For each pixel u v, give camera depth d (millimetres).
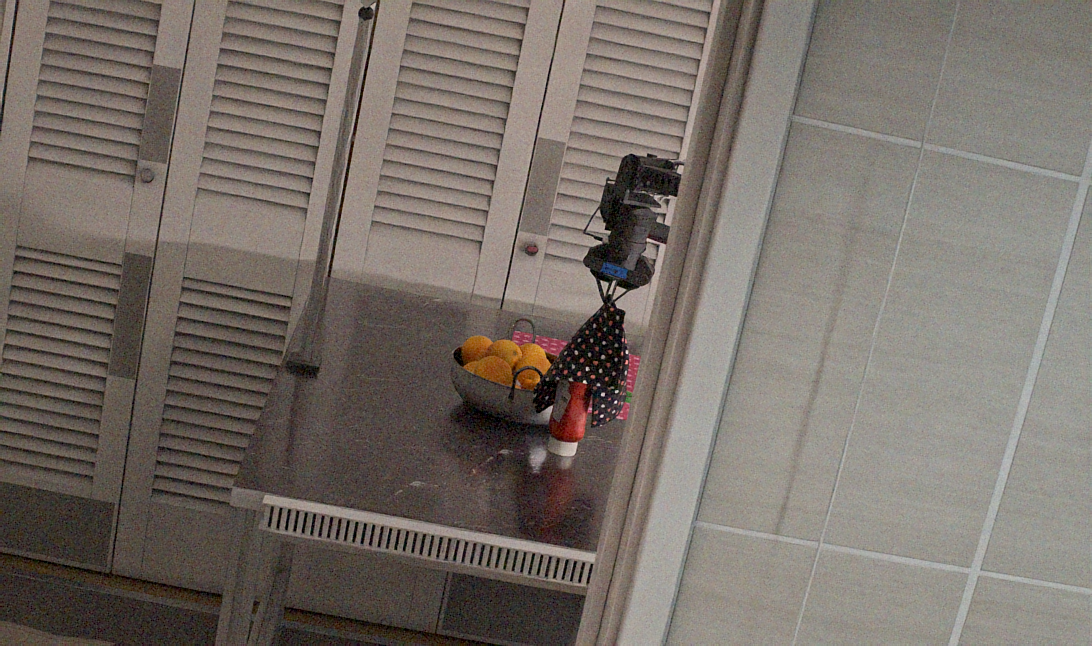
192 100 3915
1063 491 1324
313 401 3016
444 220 4023
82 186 3961
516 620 4281
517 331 3705
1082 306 1285
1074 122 1247
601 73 3943
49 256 4009
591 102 3944
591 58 3929
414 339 3499
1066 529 1333
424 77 3927
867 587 1341
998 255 1272
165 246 4005
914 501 1323
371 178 3975
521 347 3203
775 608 1344
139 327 4055
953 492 1322
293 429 2863
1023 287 1279
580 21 3892
